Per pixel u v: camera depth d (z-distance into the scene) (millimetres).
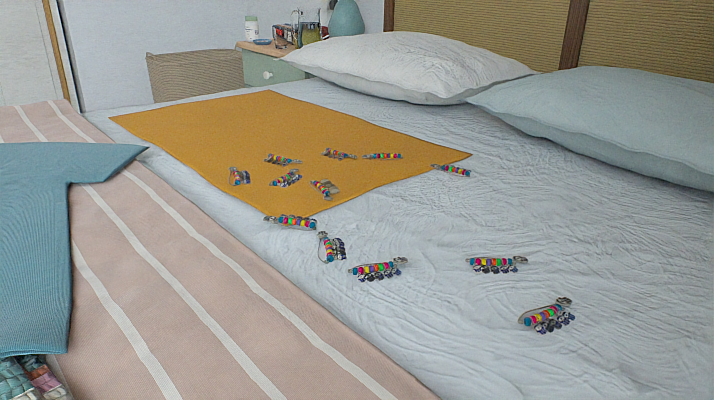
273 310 519
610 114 886
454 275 622
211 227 685
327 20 2207
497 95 1058
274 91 1444
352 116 1227
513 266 633
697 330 543
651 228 743
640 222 759
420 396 419
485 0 1543
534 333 527
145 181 808
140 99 2489
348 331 498
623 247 695
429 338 519
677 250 689
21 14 2090
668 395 461
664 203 821
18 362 424
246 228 723
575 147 963
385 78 1273
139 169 869
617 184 890
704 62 1158
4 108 1132
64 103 1193
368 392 419
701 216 780
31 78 2185
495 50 1561
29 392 379
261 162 945
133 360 449
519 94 1025
